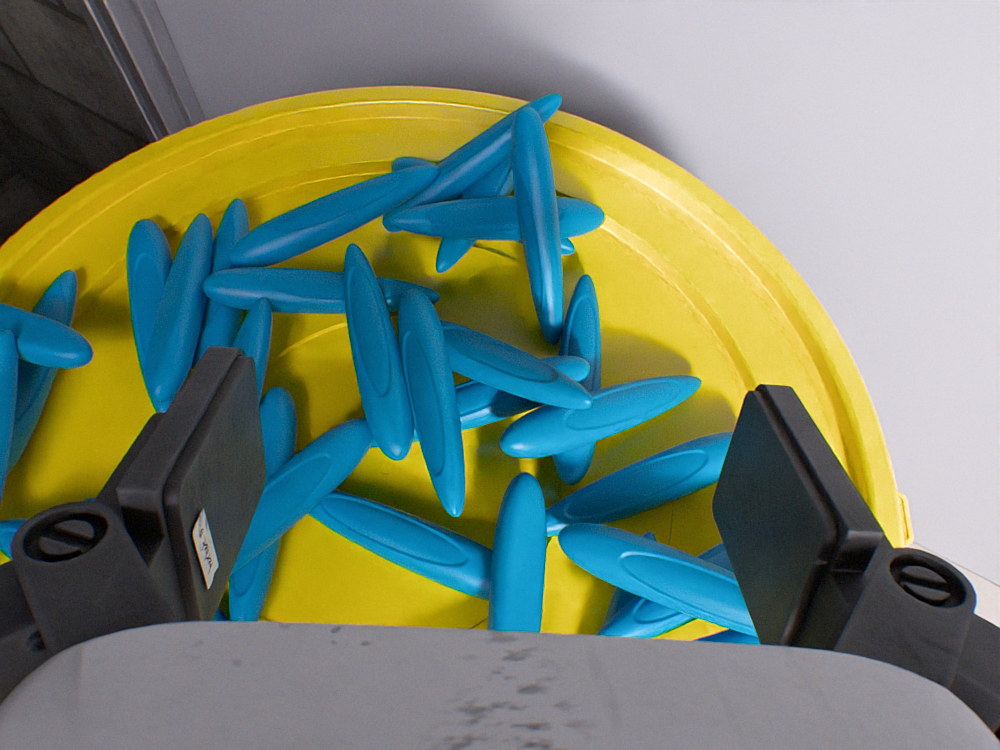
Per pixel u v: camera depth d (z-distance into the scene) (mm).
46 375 240
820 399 250
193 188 283
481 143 258
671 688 71
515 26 407
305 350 259
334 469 220
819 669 75
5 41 1075
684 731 66
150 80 597
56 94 1127
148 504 96
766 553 121
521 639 75
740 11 334
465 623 219
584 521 224
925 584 98
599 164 295
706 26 349
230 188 284
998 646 96
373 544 219
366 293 242
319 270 253
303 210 255
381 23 459
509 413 235
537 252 248
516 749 63
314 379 254
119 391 251
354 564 226
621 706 68
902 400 484
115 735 62
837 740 67
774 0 322
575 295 260
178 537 101
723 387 258
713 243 278
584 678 71
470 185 265
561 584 224
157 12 572
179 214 277
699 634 220
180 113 654
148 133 665
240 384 122
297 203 289
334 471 220
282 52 535
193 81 632
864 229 393
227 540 121
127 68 602
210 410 112
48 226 263
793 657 76
